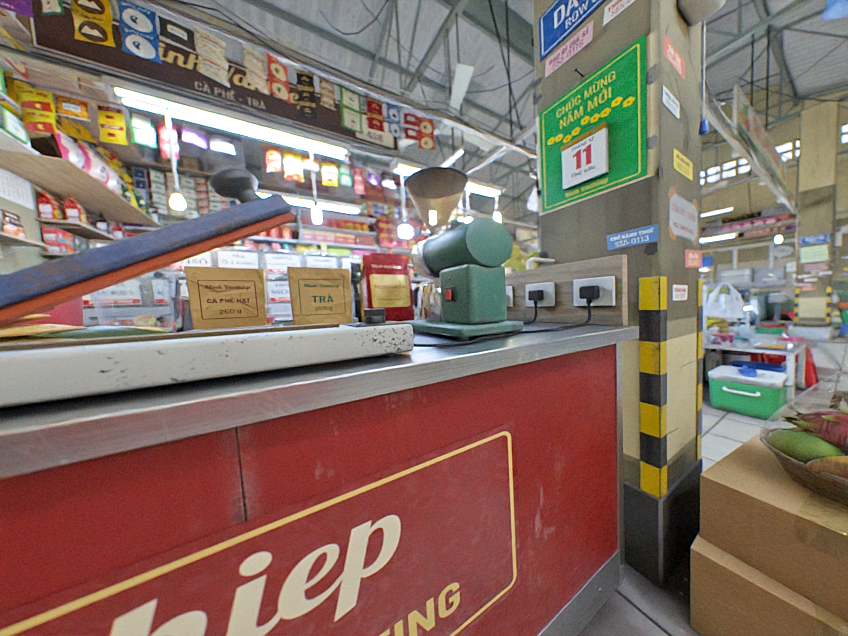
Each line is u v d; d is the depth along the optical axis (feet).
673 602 1.902
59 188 5.709
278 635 0.756
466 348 1.096
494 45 13.868
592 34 2.094
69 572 0.552
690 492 2.282
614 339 1.550
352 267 2.666
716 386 5.026
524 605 1.331
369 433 0.885
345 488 0.846
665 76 1.841
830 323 12.369
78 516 0.556
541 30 2.452
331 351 0.840
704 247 23.487
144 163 8.421
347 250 11.740
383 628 0.927
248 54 3.664
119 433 0.517
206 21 3.440
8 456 0.450
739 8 8.919
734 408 4.857
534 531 1.359
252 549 0.718
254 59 3.723
